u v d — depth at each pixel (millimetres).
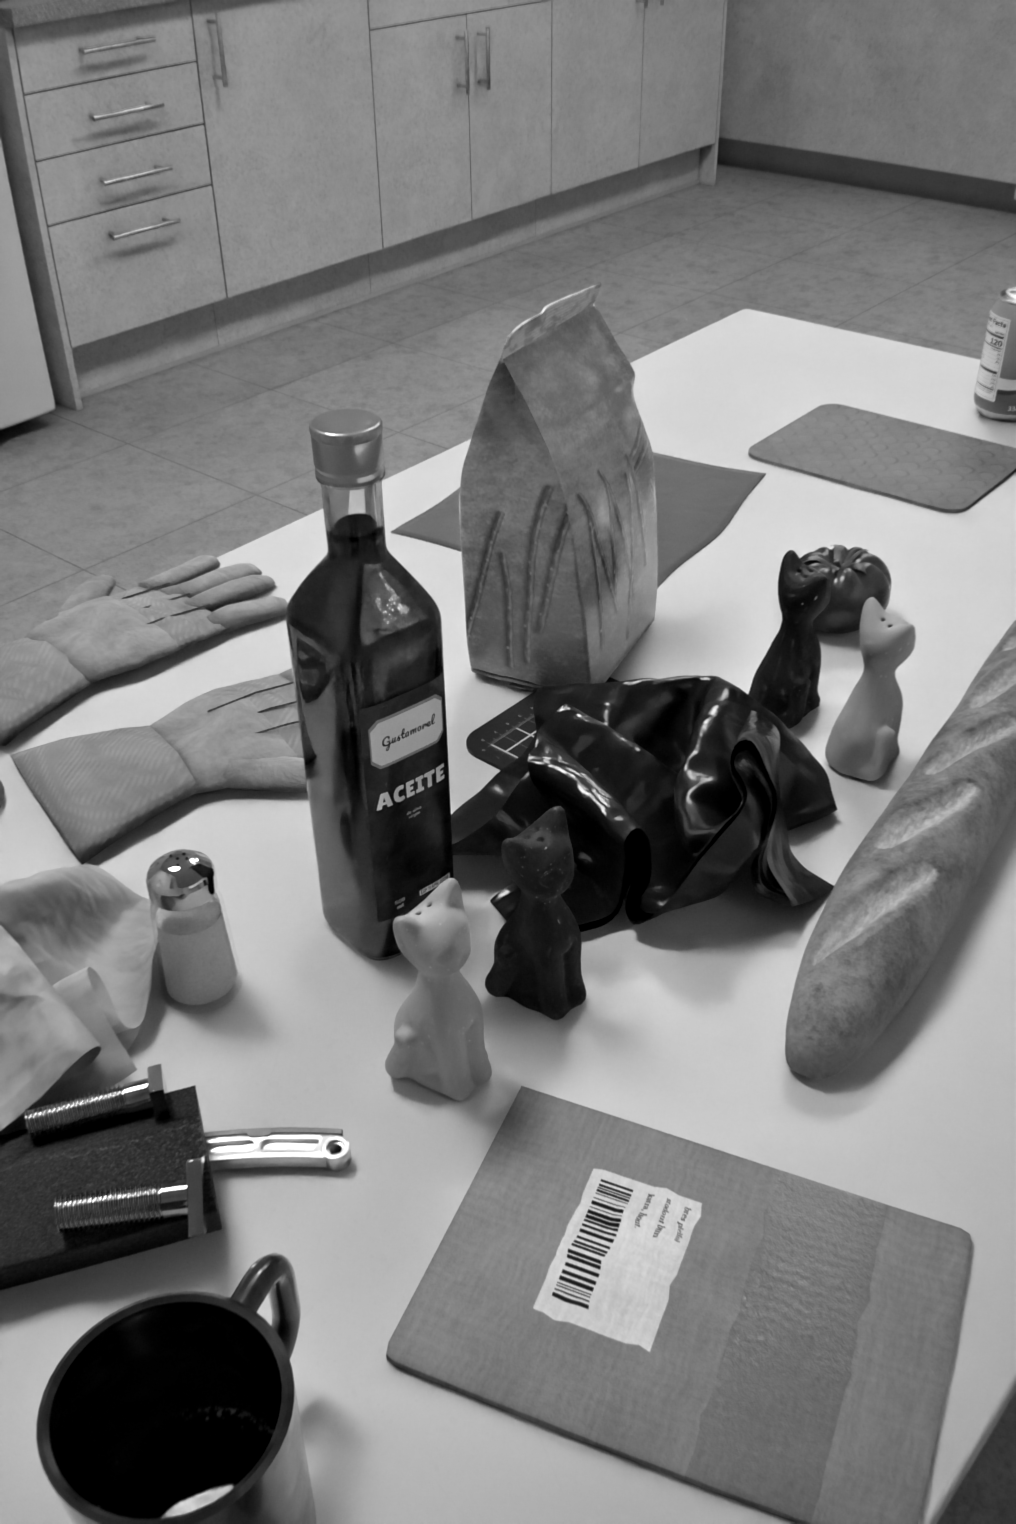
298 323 3877
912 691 930
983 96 4623
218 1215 576
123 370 3489
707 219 4718
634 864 734
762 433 1303
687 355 1484
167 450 3144
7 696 914
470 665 948
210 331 3654
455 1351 539
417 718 646
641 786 785
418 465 1258
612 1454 508
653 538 964
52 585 2615
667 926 742
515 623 905
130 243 3292
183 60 3210
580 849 759
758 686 889
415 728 649
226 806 837
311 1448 512
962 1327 547
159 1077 600
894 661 803
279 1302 502
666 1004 694
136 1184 562
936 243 4437
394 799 662
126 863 794
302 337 3778
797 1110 638
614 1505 492
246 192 3498
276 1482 422
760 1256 571
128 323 3373
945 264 4242
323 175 3670
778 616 1017
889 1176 608
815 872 777
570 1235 581
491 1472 503
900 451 1253
